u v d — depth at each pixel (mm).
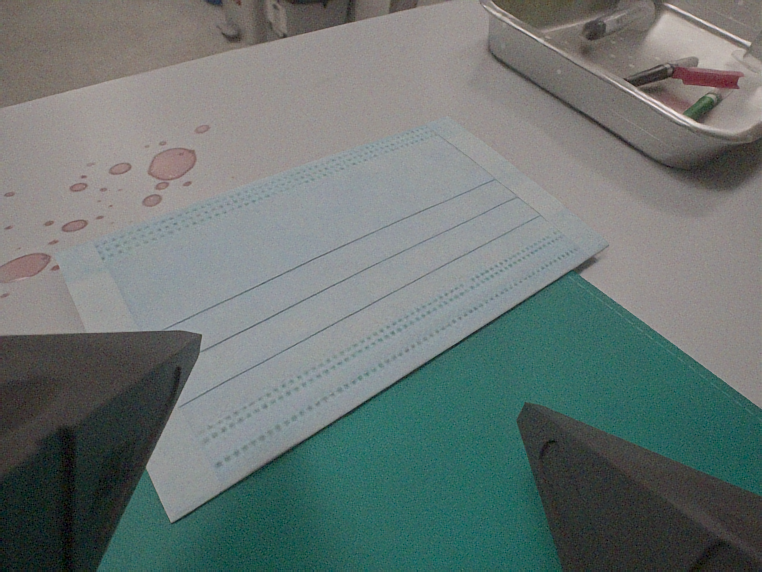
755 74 329
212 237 166
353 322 150
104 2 2089
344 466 126
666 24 367
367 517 119
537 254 180
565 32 331
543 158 233
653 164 242
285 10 1649
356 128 230
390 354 145
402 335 149
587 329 164
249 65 255
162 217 170
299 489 121
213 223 171
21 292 152
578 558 74
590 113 256
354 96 248
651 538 60
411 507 121
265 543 112
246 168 202
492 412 140
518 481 128
